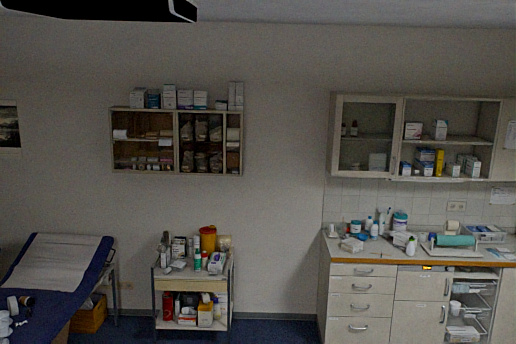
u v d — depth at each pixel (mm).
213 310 3735
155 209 3895
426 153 3591
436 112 3646
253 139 3727
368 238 3717
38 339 2717
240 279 4061
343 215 3885
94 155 3775
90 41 3537
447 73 3575
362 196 3839
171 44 3537
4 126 3708
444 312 3435
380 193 3830
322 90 3618
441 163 3456
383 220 3768
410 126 3416
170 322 3692
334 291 3443
